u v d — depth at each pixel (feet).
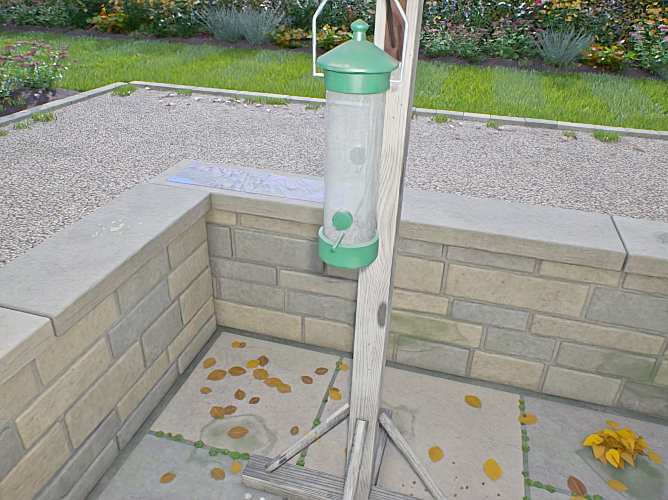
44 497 3.755
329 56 1.733
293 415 5.112
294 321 5.948
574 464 4.699
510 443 4.887
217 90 15.745
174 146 11.256
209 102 14.765
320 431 3.933
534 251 4.656
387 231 2.914
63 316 3.534
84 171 9.814
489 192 9.471
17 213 8.160
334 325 5.814
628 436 4.813
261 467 4.398
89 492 4.288
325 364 5.772
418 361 5.701
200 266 5.580
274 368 5.692
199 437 4.845
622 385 5.178
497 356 5.405
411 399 5.345
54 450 3.804
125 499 4.276
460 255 4.975
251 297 5.969
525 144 12.108
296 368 5.702
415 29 2.393
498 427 5.053
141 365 4.751
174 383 5.458
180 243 5.082
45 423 3.668
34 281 3.800
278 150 11.219
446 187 9.625
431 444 4.851
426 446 4.829
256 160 10.622
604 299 4.791
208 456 4.667
